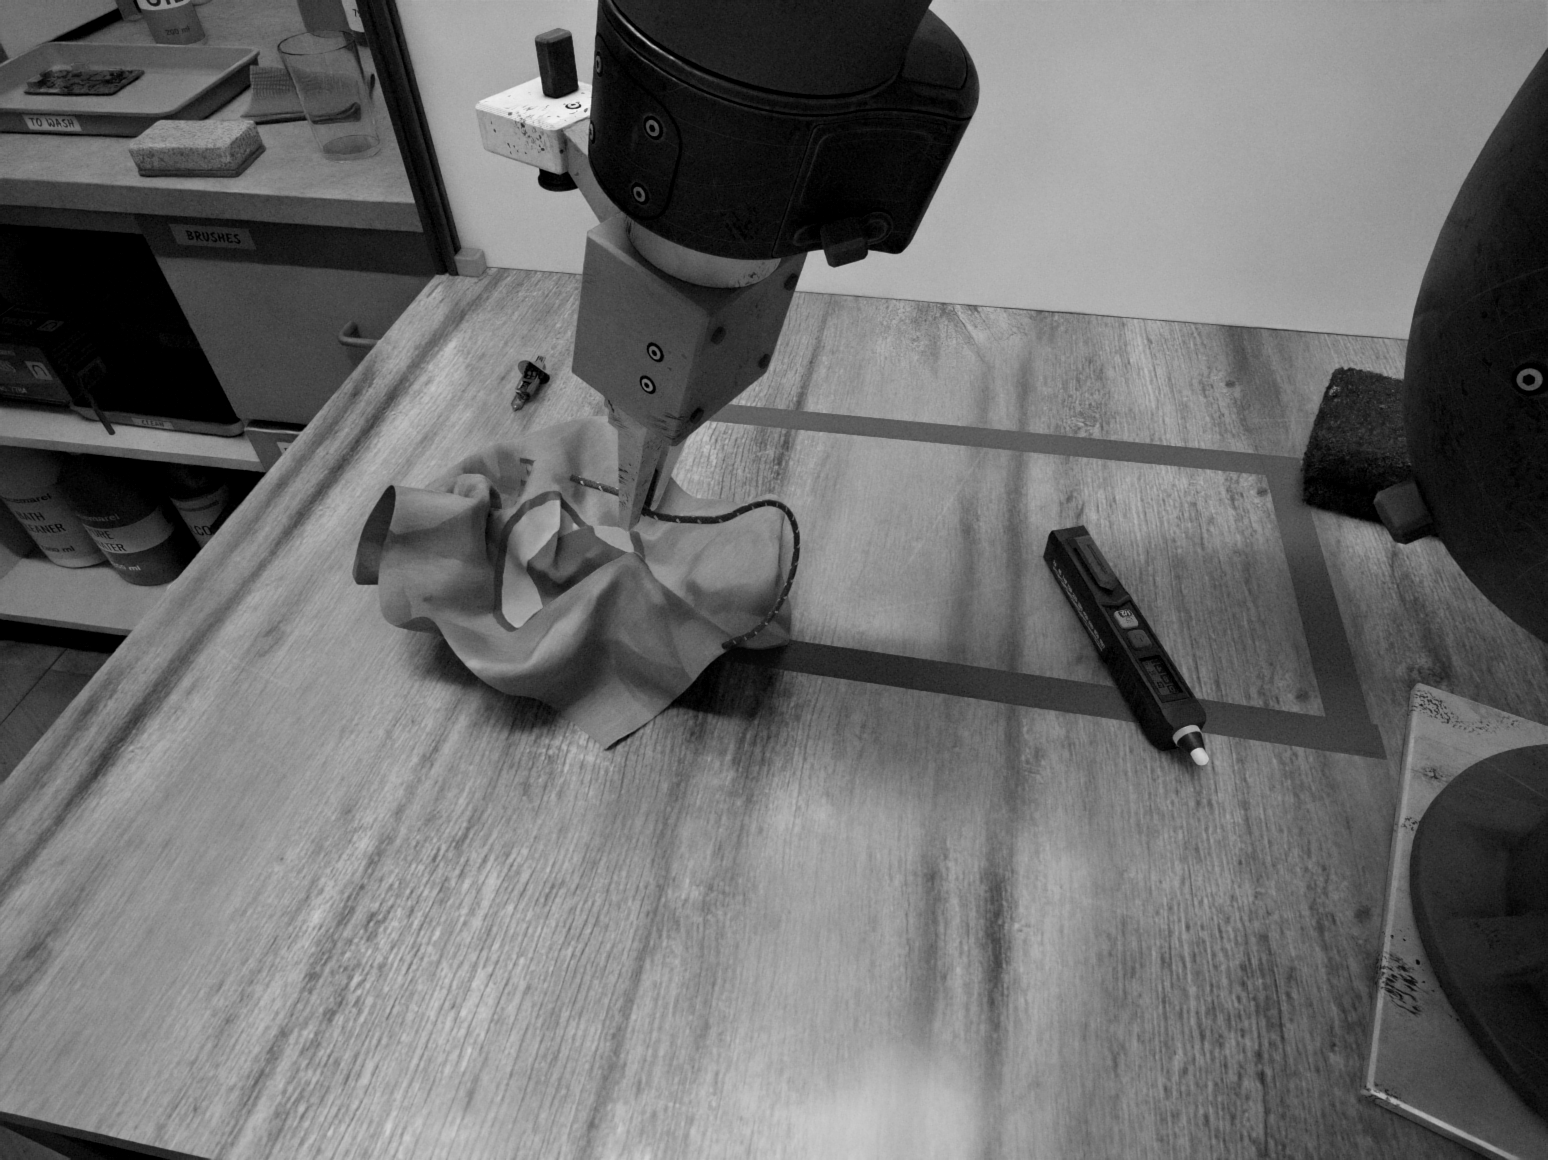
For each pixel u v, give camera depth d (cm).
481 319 77.4
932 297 77.5
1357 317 72.2
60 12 118.2
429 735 49.4
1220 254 70.7
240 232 95.7
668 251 29.3
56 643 169.1
